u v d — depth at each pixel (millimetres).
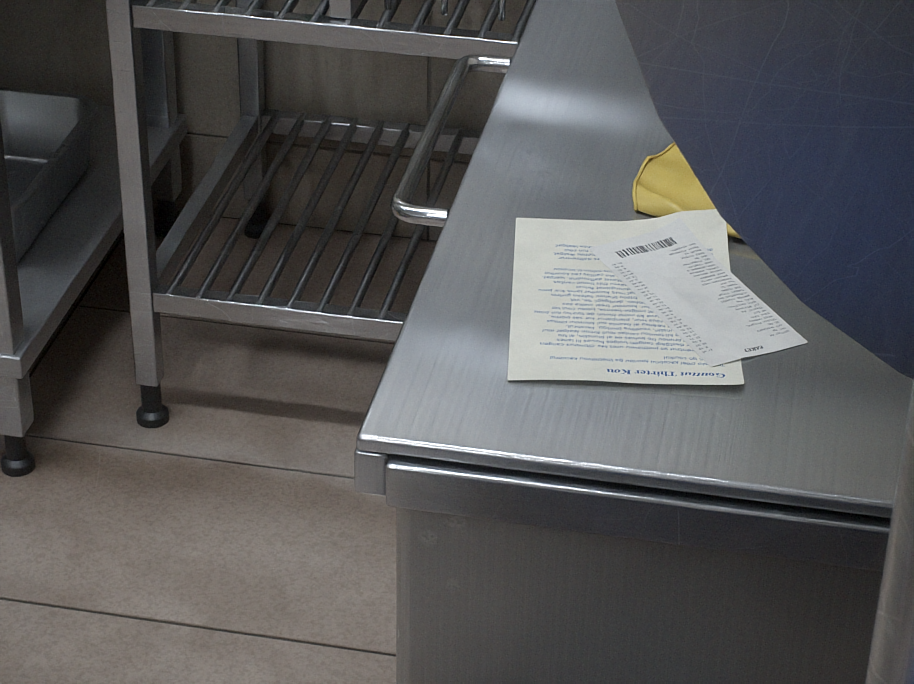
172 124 3015
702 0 623
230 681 2298
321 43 2367
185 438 2678
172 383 2783
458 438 1277
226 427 2700
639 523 1261
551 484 1262
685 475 1249
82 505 2558
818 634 1307
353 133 2969
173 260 2678
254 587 2433
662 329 1382
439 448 1271
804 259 662
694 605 1314
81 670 2309
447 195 3059
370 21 2361
